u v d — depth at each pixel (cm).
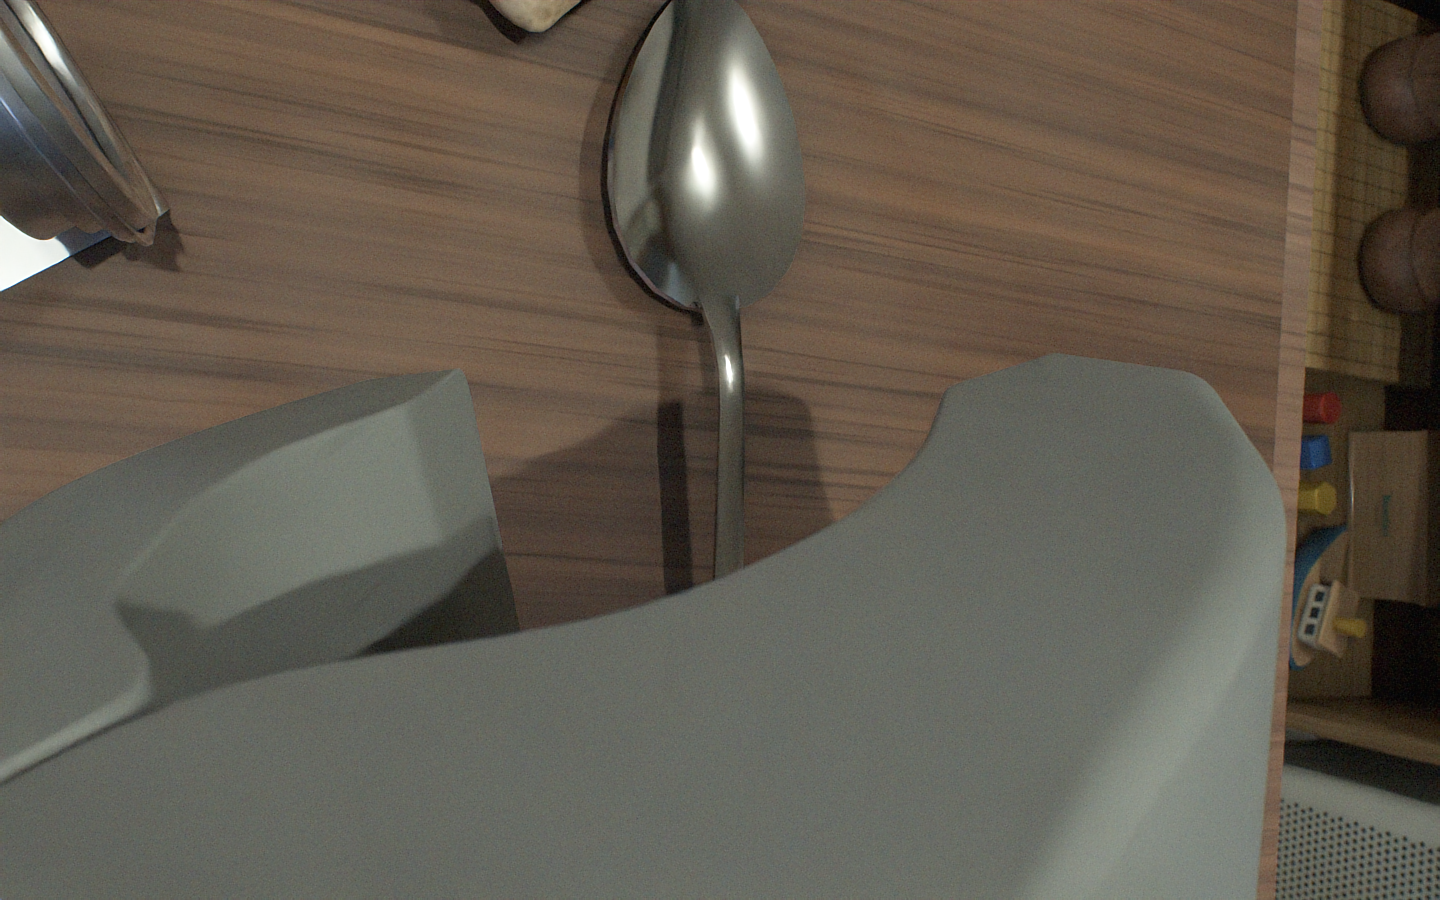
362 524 11.2
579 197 22.2
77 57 18.4
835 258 24.7
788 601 6.7
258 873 5.2
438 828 5.3
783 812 5.2
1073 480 7.9
